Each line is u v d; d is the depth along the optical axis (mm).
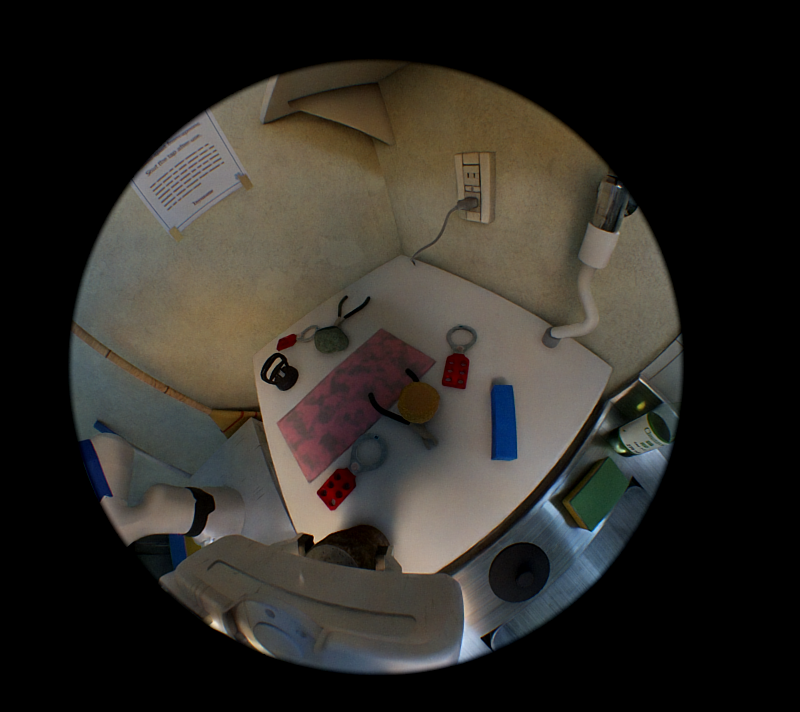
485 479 200
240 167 250
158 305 311
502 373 265
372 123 247
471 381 275
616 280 160
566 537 172
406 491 222
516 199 219
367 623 59
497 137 164
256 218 337
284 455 299
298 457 287
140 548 663
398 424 275
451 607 61
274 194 324
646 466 156
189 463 621
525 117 113
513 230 262
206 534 296
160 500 231
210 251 324
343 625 57
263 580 80
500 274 350
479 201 256
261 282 435
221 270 362
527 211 218
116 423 348
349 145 319
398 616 63
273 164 280
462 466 218
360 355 364
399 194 418
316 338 383
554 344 248
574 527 174
